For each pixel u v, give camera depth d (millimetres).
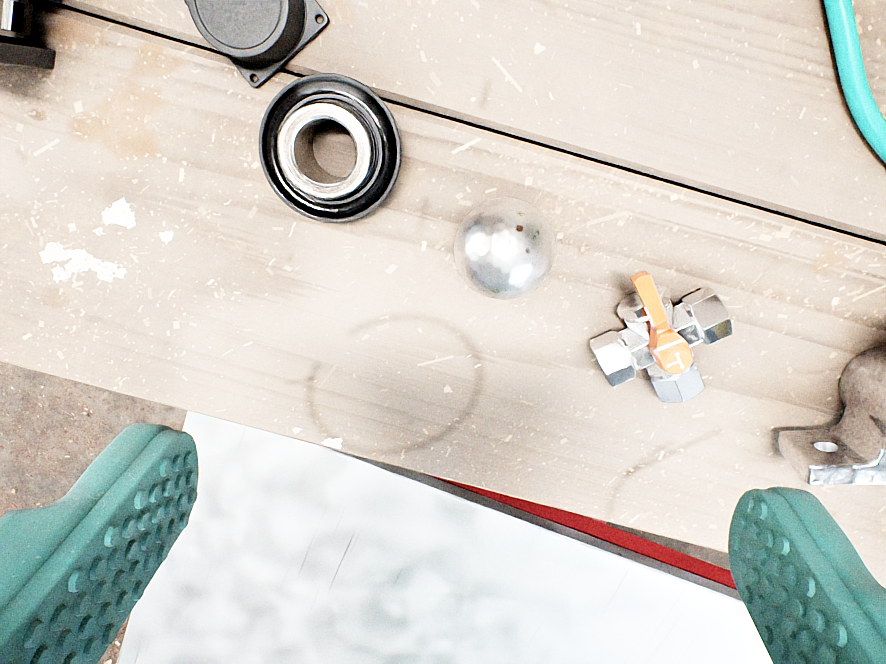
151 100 279
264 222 294
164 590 510
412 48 267
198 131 282
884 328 296
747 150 273
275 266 301
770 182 277
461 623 505
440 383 317
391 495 469
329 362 316
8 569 79
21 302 314
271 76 273
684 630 496
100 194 294
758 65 262
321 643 520
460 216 289
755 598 106
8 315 317
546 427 322
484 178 283
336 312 307
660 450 323
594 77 267
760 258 288
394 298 303
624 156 276
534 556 480
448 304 303
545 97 270
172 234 299
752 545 110
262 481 471
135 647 532
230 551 494
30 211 299
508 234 250
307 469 465
